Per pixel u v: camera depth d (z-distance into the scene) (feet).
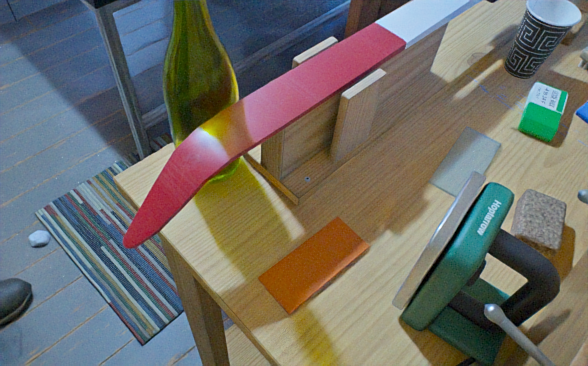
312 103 1.669
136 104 4.894
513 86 2.494
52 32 7.080
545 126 2.228
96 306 4.620
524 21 2.337
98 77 6.559
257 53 5.985
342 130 1.852
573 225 1.980
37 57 6.727
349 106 1.754
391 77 2.103
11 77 6.451
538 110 2.283
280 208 1.937
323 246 1.824
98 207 5.273
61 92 6.339
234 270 1.758
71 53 6.824
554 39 2.294
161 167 2.024
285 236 1.859
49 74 6.534
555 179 2.125
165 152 2.075
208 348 3.216
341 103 1.755
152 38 7.146
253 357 3.860
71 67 6.647
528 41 2.354
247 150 1.538
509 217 1.983
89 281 4.770
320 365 1.572
